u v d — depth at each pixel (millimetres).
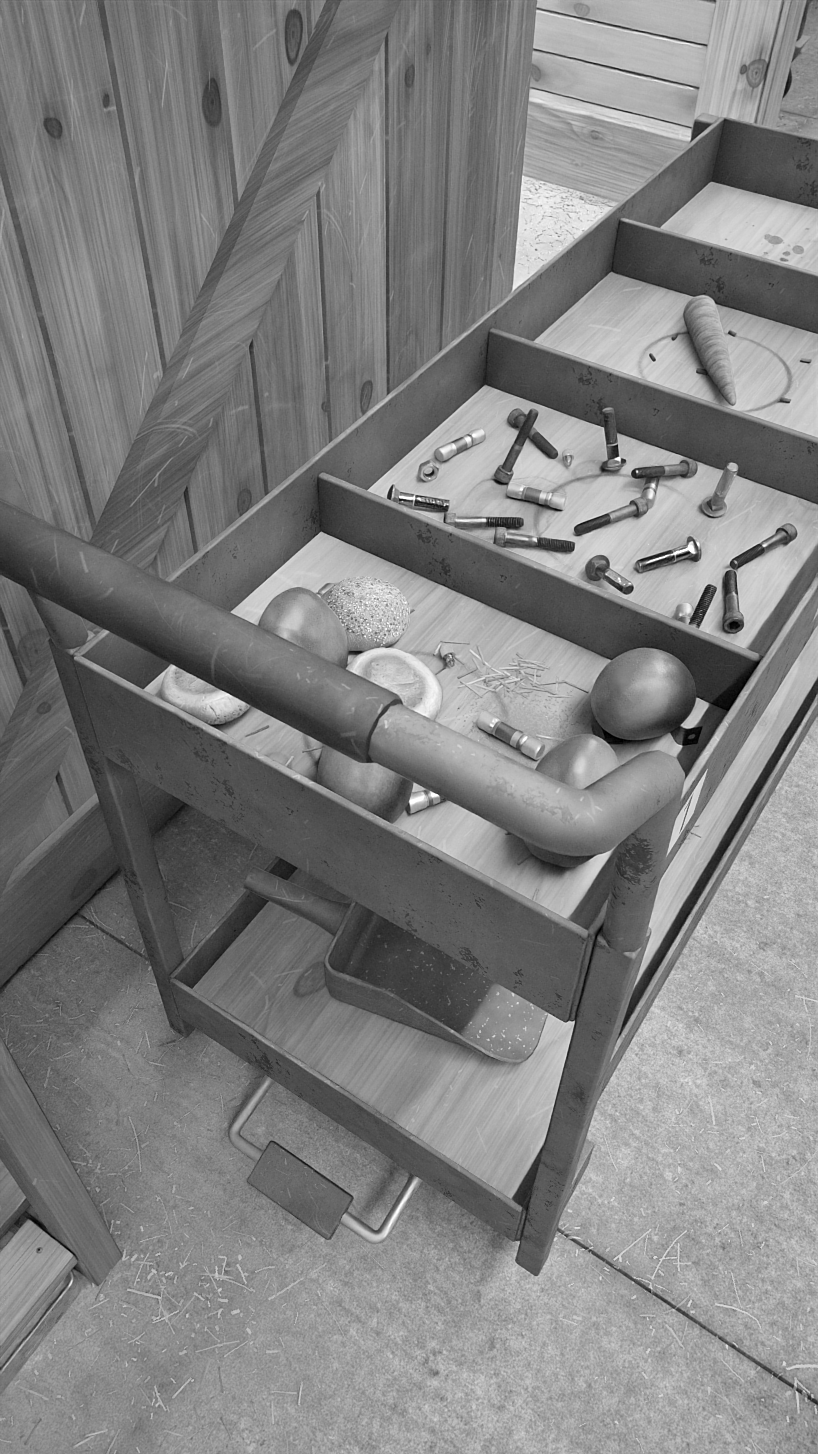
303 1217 1089
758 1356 1169
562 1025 1150
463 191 1546
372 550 973
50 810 1348
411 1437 1119
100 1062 1369
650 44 2665
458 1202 1057
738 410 1126
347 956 1176
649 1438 1121
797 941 1487
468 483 1045
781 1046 1390
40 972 1448
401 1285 1208
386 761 436
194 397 1223
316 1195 1094
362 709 435
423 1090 1104
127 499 1200
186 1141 1307
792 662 921
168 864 1558
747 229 1378
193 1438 1118
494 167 1589
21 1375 1153
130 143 1029
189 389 1210
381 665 833
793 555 981
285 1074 1106
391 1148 1067
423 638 910
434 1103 1096
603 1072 765
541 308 1190
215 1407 1135
